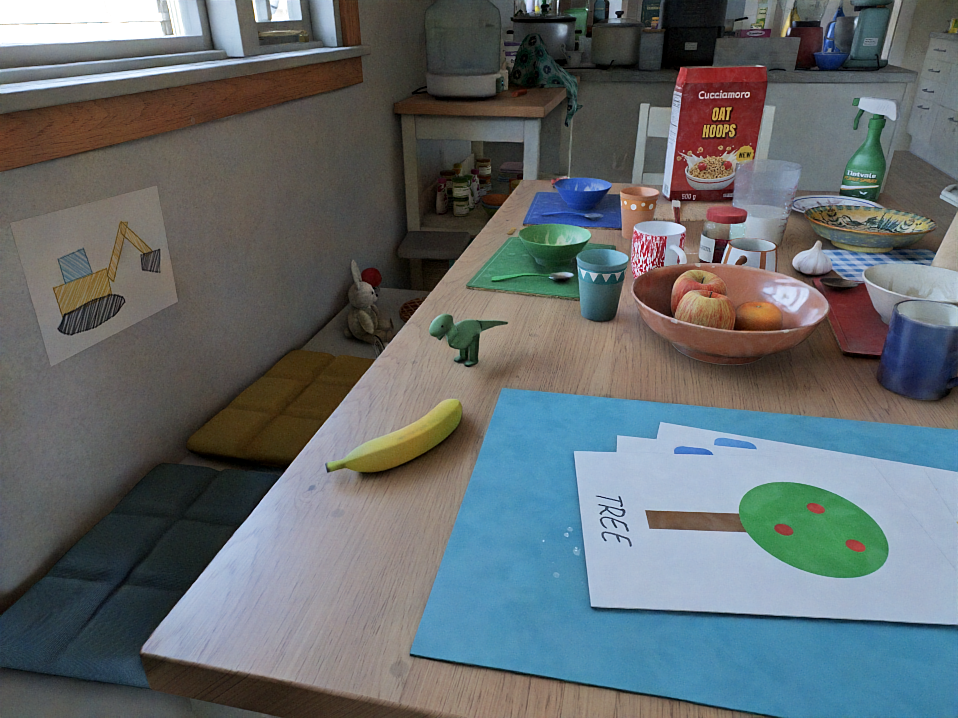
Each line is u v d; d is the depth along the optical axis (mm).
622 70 3066
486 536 617
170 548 1002
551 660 501
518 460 719
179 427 1330
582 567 582
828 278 1140
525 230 1283
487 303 1108
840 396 838
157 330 1242
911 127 5872
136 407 1209
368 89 2044
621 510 642
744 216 1174
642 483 678
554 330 1013
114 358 1147
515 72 2592
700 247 1224
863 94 2858
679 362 920
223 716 556
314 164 1759
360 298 1640
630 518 632
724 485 675
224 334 1444
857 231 1244
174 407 1309
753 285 1020
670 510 642
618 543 603
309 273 1788
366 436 766
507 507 652
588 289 1019
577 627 527
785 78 2866
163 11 10597
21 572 1015
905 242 1253
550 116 3168
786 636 519
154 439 1263
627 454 722
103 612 899
